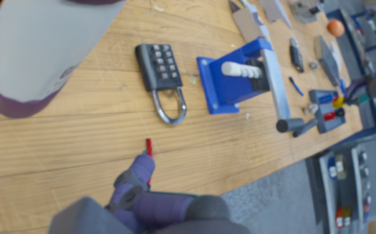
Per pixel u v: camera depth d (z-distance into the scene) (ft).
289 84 1.872
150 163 0.453
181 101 1.048
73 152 0.742
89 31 0.398
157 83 0.964
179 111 1.070
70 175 0.718
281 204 6.862
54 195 0.669
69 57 0.439
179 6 1.241
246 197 5.908
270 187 6.665
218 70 1.189
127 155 0.866
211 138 1.158
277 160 1.492
